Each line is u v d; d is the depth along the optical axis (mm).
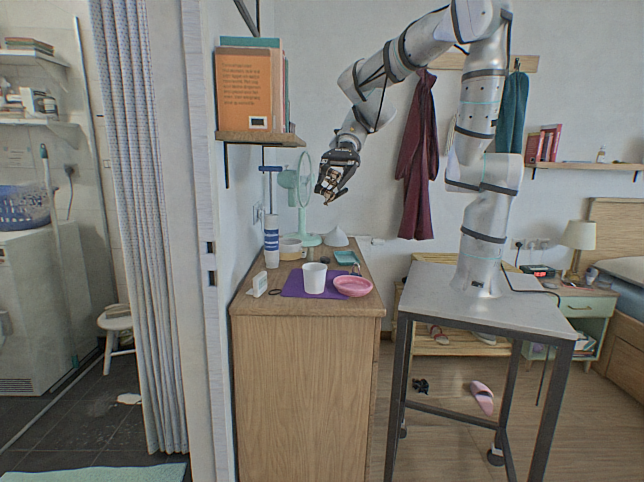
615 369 1925
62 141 1971
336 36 1869
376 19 1853
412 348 1916
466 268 1028
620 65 1947
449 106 1980
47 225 1816
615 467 1428
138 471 1342
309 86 1931
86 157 1998
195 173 761
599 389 1909
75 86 1898
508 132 1935
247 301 970
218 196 870
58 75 1820
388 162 2053
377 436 1552
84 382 1855
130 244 1183
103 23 1017
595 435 1591
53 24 1817
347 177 1017
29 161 1994
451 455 1464
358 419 1045
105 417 1619
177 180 777
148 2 684
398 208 2128
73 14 1808
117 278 2197
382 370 2025
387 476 1098
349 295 1010
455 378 1971
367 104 1073
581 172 2101
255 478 1093
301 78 1919
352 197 2102
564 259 2248
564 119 2016
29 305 1648
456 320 904
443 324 918
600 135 2046
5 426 1553
